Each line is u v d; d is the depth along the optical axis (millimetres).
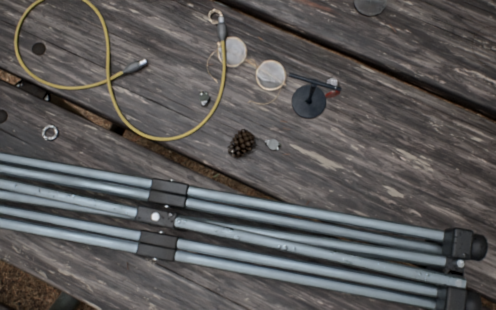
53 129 718
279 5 742
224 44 713
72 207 610
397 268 572
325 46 756
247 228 600
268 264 615
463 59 719
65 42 740
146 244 623
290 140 705
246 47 731
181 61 730
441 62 719
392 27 730
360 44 727
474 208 681
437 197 685
